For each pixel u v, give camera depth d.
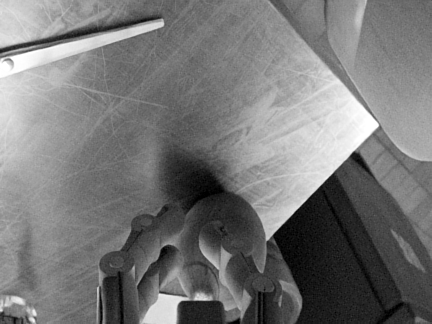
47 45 0.265
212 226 0.247
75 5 0.259
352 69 0.318
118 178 0.349
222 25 0.302
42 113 0.292
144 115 0.323
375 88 0.297
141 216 0.231
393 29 0.267
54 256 0.375
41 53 0.265
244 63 0.328
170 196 0.383
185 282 0.356
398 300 1.034
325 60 0.368
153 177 0.362
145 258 0.214
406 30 0.257
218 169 0.385
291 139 0.396
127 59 0.292
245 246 0.235
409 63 0.261
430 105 0.261
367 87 0.306
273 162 0.405
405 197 2.607
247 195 0.420
